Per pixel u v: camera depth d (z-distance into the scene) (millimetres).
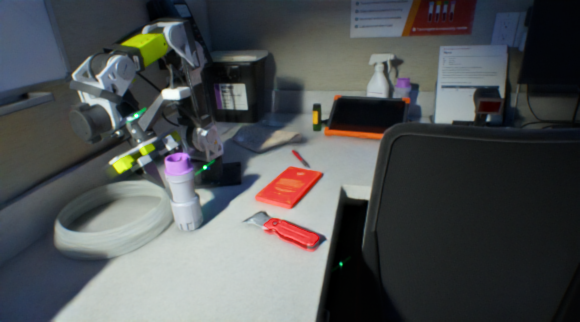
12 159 665
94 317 516
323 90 1392
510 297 724
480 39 1195
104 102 601
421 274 753
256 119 1350
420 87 1309
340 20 1281
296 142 1134
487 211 636
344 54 1328
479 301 740
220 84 1305
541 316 736
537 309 730
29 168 699
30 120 696
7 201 660
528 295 718
